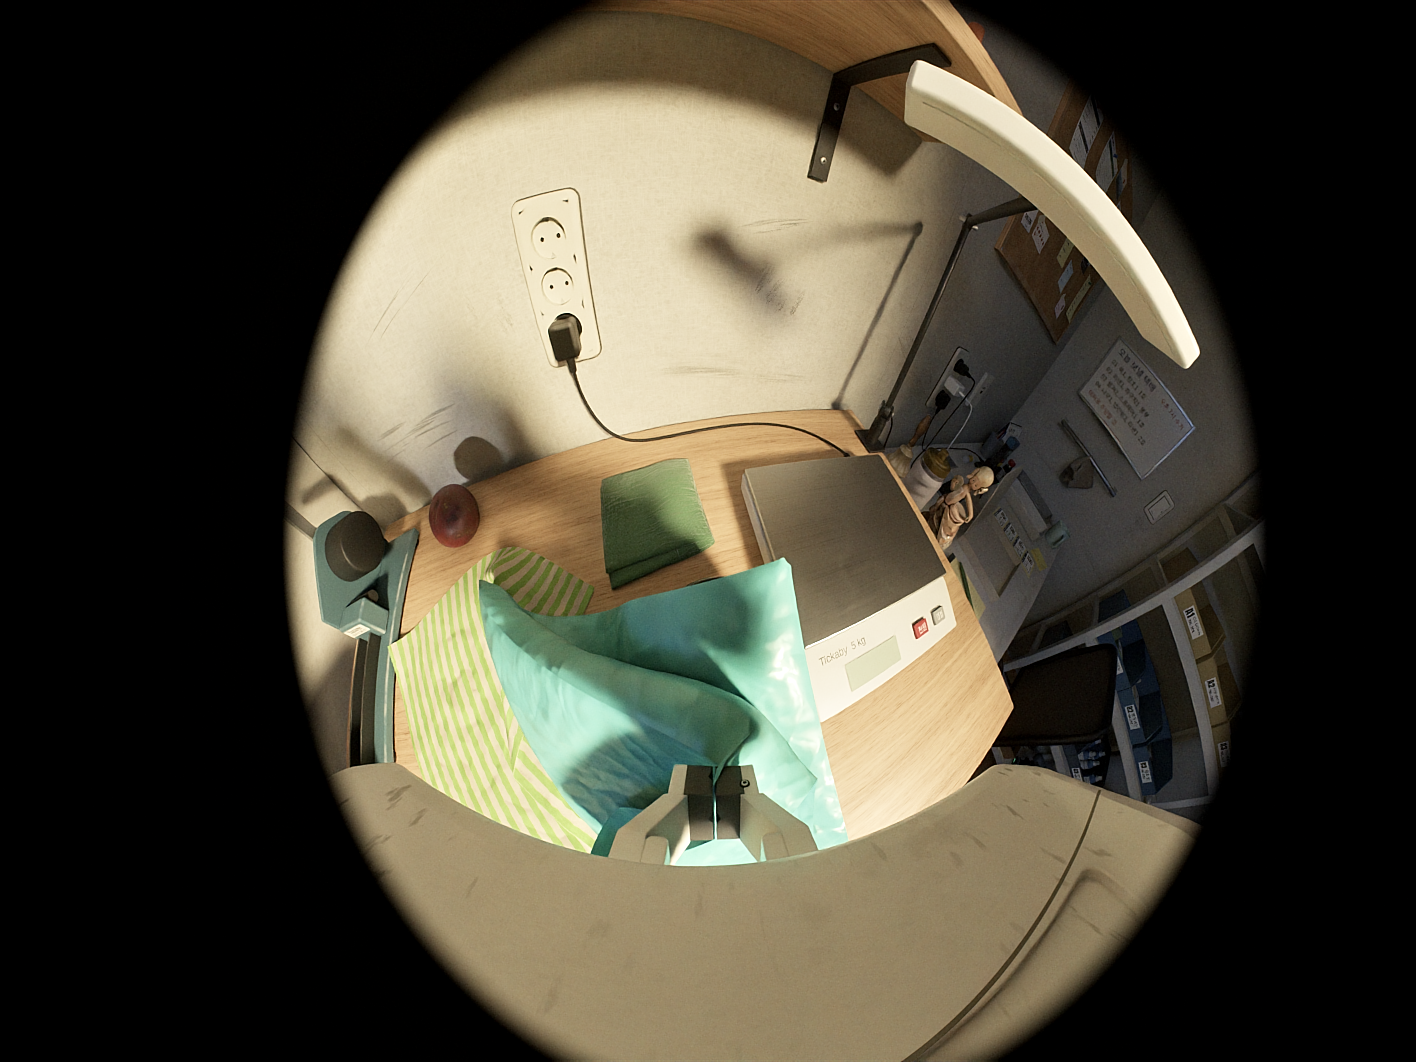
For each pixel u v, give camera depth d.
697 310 0.271
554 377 0.238
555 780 0.109
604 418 0.322
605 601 0.232
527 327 0.177
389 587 0.119
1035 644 0.822
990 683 0.277
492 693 0.151
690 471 0.325
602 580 0.241
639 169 0.124
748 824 0.058
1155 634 0.374
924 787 0.203
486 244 0.092
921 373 0.513
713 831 0.064
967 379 0.587
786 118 0.120
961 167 0.161
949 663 0.281
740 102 0.100
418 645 0.128
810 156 0.157
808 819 0.125
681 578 0.265
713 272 0.240
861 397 0.515
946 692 0.261
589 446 0.320
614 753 0.107
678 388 0.347
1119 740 0.349
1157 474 0.350
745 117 0.113
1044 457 0.830
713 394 0.382
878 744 0.222
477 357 0.158
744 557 0.293
